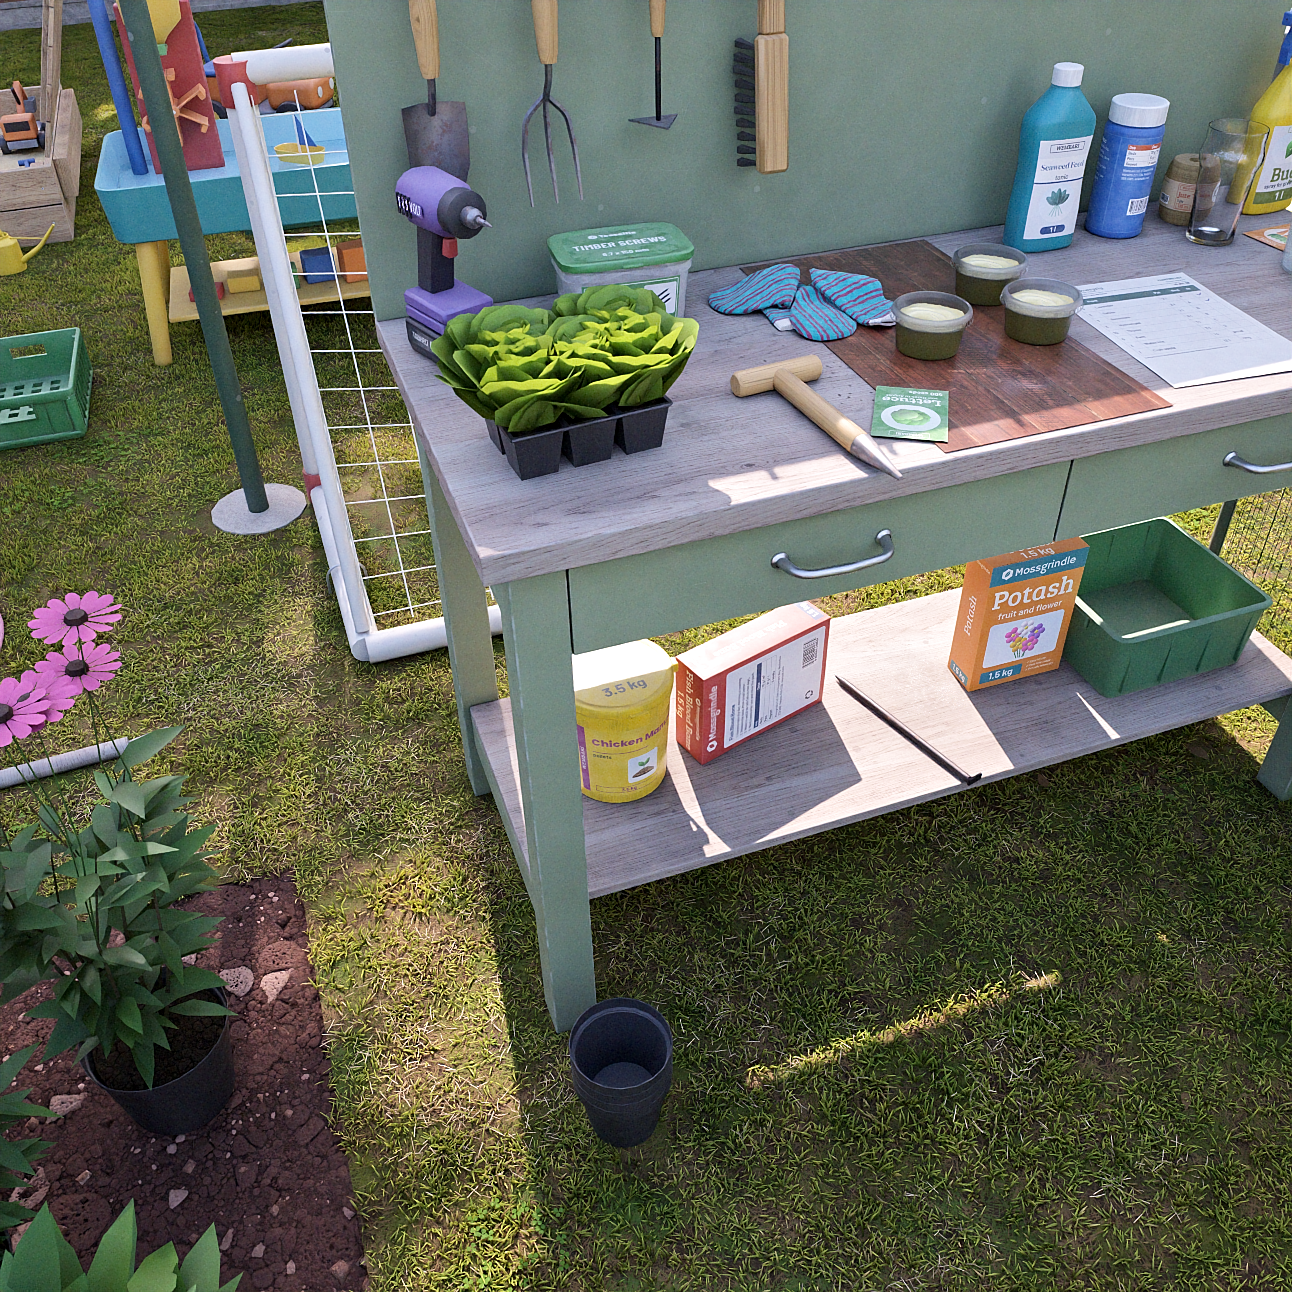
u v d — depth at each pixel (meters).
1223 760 2.108
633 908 1.880
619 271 1.513
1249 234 1.767
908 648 2.040
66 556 2.676
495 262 1.585
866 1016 1.714
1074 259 1.705
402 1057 1.682
